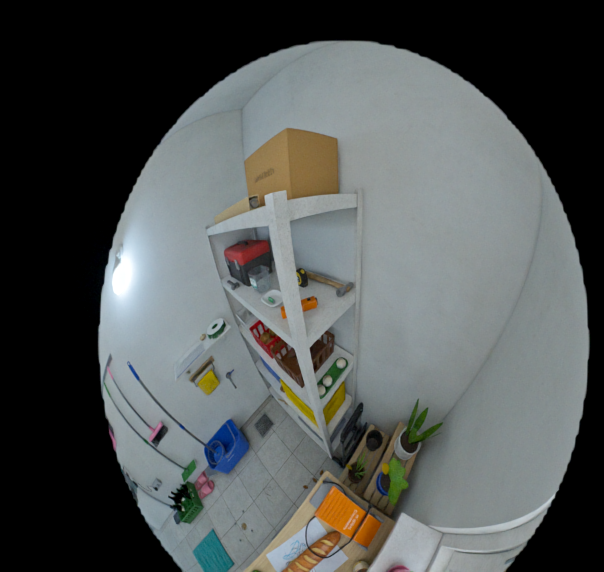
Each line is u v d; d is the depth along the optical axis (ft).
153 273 1.473
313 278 2.394
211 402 3.610
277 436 4.827
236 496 3.334
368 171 1.349
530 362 0.628
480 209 0.887
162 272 1.671
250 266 2.343
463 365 1.777
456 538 0.715
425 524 1.107
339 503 1.314
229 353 3.847
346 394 4.060
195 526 2.083
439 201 1.116
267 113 1.274
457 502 0.863
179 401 2.635
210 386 3.239
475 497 0.682
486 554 0.334
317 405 2.330
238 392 4.470
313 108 1.069
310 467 4.252
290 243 1.050
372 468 3.389
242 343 4.158
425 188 1.129
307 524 1.527
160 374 2.060
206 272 2.629
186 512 2.154
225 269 3.030
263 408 5.460
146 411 1.658
